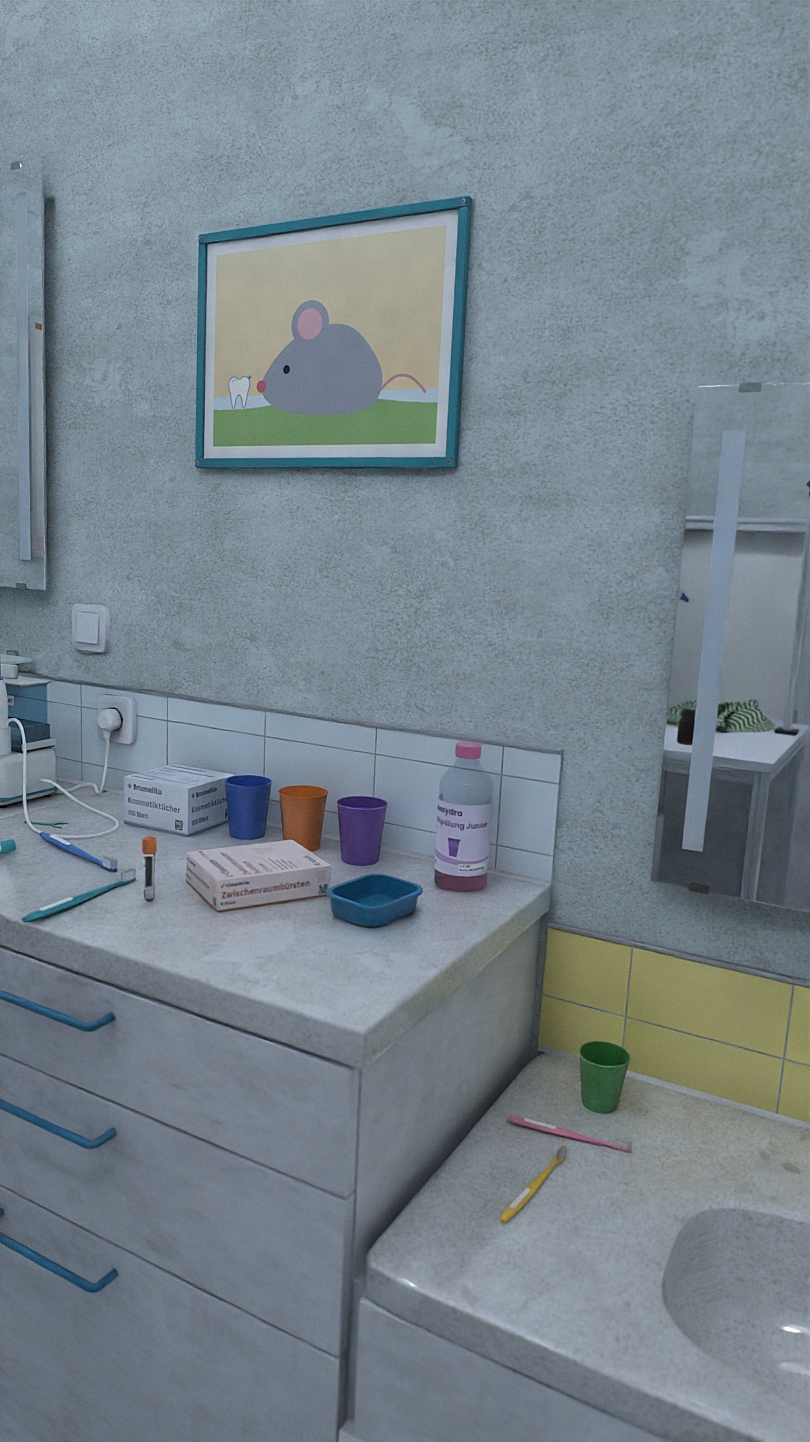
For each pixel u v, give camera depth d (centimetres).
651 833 123.9
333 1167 92.0
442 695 135.8
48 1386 118.9
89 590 166.1
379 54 128.0
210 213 144.2
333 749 144.8
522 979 128.9
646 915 125.6
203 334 146.0
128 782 147.5
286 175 137.1
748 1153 112.2
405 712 139.1
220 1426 104.6
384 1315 91.3
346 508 139.4
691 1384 79.6
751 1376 95.2
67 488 165.5
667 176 112.7
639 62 112.5
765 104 106.7
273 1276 97.7
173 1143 102.2
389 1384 92.2
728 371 112.3
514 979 126.1
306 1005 92.6
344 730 143.4
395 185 129.3
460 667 133.9
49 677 172.1
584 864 128.8
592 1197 103.2
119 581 162.4
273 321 140.3
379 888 122.0
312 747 146.6
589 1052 122.8
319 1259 94.4
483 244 124.5
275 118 136.8
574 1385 82.1
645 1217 100.3
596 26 114.2
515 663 129.9
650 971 125.4
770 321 109.4
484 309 125.6
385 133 129.0
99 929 108.1
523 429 125.2
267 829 149.7
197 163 144.2
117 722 162.4
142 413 155.4
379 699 140.9
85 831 144.1
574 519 123.5
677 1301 97.4
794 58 104.7
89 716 168.7
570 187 118.2
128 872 123.1
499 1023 123.2
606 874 127.5
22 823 146.5
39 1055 111.0
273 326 140.4
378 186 130.5
